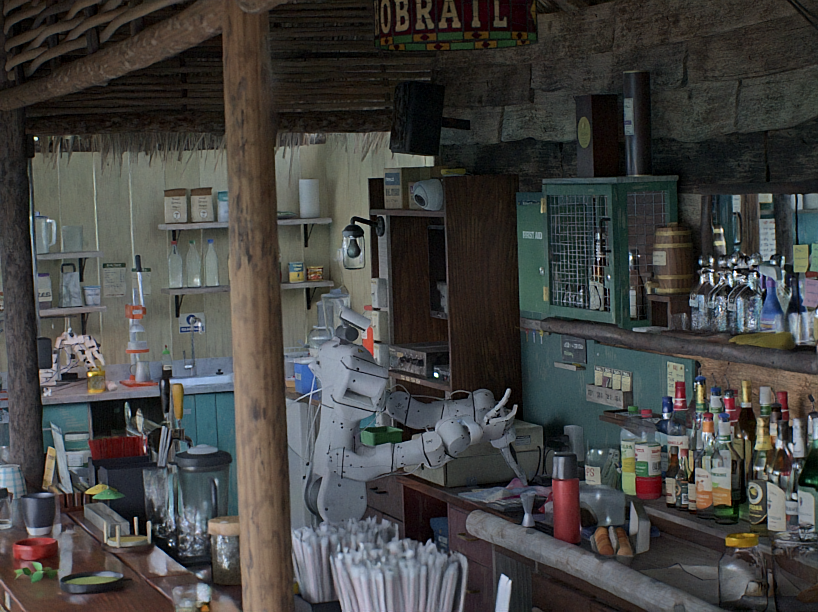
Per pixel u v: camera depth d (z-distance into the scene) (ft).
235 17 10.671
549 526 19.031
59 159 35.263
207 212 35.778
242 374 10.819
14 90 17.662
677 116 20.389
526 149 24.314
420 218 26.447
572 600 17.451
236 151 10.724
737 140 19.411
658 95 20.836
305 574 11.525
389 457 19.987
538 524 19.122
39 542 14.971
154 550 14.892
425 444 19.982
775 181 18.811
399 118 25.491
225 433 34.536
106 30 14.406
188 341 36.265
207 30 11.418
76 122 25.184
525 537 17.991
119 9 13.877
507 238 24.211
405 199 25.792
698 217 20.139
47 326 35.348
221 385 34.392
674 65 20.397
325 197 37.042
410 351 25.519
